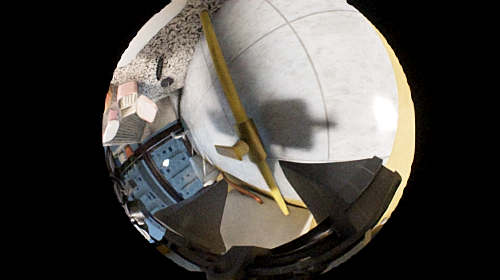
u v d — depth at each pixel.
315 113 0.075
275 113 0.101
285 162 0.074
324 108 0.067
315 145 0.088
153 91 0.147
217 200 0.064
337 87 0.052
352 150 0.061
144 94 0.116
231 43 0.083
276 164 0.141
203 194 0.054
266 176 0.119
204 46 0.110
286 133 0.105
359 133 0.052
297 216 0.155
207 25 0.053
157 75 0.111
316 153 0.091
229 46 0.087
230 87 0.086
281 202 0.146
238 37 0.074
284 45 0.058
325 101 0.064
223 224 0.177
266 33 0.058
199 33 0.088
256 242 0.112
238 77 0.106
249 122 0.095
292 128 0.097
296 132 0.096
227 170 0.342
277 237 0.116
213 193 0.064
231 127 0.168
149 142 0.536
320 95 0.065
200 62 0.139
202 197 0.051
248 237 0.130
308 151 0.097
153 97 0.170
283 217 0.168
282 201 0.147
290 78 0.073
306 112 0.080
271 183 0.125
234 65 0.100
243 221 0.183
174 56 0.105
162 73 0.122
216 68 0.078
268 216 0.184
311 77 0.062
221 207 0.063
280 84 0.082
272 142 0.124
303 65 0.060
